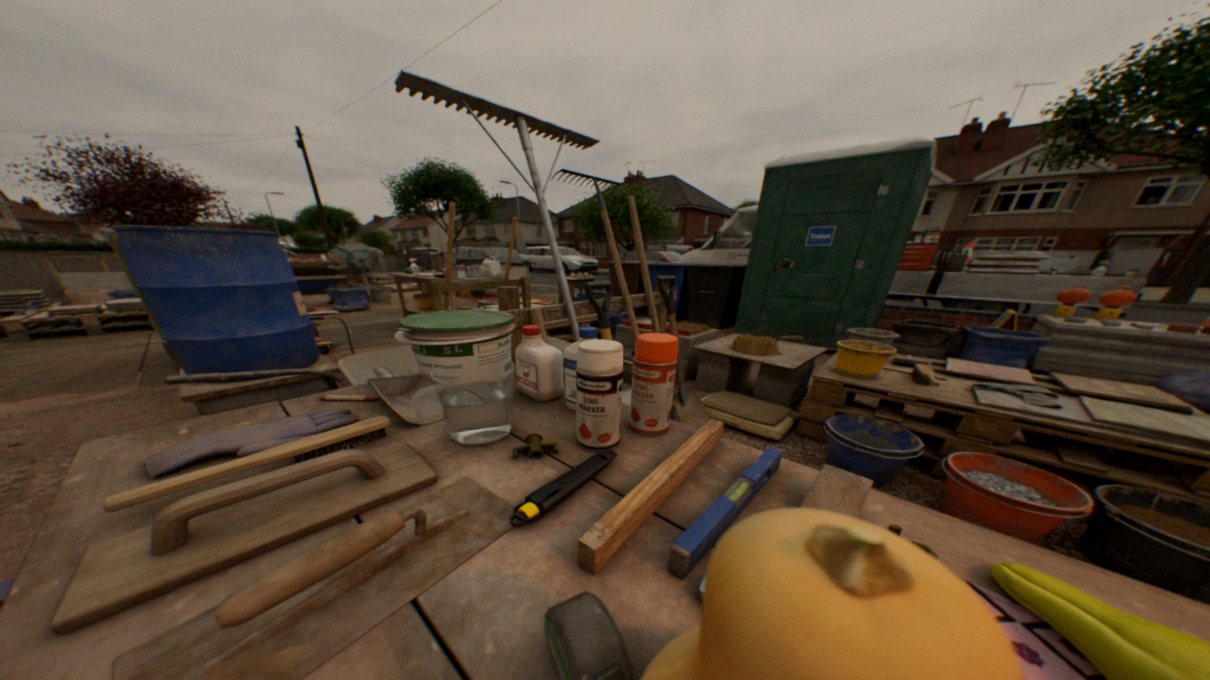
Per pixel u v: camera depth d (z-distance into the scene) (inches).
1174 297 304.02
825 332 129.34
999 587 12.46
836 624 3.90
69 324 144.93
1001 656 3.70
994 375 63.64
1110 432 45.97
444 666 9.85
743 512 15.93
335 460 15.75
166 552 12.71
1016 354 105.71
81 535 14.14
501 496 16.75
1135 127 255.46
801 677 3.78
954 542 14.41
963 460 51.39
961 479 46.43
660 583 12.43
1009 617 11.39
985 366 68.77
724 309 169.34
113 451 19.99
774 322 139.71
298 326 64.56
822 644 3.81
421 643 10.42
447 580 12.43
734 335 103.48
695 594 12.04
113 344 132.74
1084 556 43.66
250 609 9.71
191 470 18.38
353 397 27.04
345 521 15.07
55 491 52.69
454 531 14.56
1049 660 10.19
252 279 56.77
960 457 51.18
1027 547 14.21
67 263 213.97
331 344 77.53
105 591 11.30
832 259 121.21
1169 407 51.97
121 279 210.55
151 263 50.43
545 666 9.88
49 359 114.08
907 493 55.19
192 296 52.99
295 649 10.18
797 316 133.60
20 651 10.07
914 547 4.97
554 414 25.36
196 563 12.35
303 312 66.41
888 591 4.13
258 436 20.38
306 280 210.49
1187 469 44.01
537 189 45.59
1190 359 94.19
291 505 15.22
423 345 27.13
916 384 62.49
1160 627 9.37
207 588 12.01
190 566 12.23
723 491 17.33
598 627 8.85
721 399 80.75
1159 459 48.49
